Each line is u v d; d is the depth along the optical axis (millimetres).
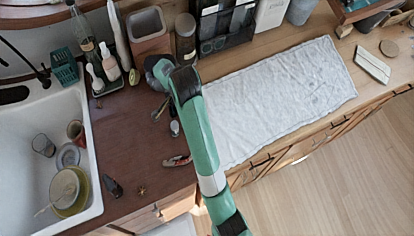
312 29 1236
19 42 862
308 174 1896
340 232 1760
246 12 1054
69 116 1066
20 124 964
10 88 920
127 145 905
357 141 2033
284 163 1640
